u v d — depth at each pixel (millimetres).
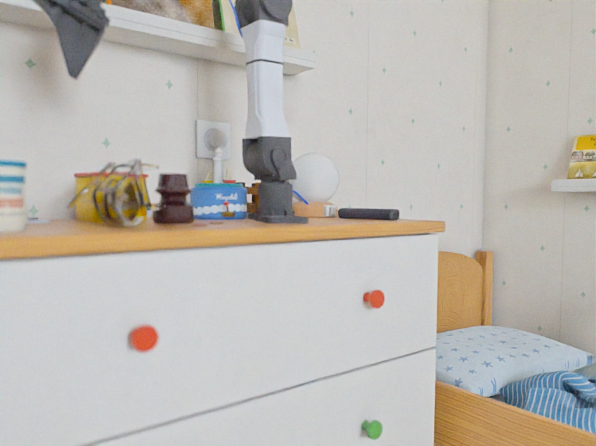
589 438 864
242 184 1097
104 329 614
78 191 885
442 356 1312
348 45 1417
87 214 864
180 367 678
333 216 1113
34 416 571
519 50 1736
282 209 927
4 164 615
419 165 1632
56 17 709
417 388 991
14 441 560
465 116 1771
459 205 1775
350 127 1437
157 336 626
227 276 716
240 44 1090
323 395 840
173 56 1104
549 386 1144
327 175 1100
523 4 1720
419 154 1629
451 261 1684
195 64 1137
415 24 1585
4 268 546
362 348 891
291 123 1309
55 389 583
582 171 1540
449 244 1751
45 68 951
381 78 1504
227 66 1187
